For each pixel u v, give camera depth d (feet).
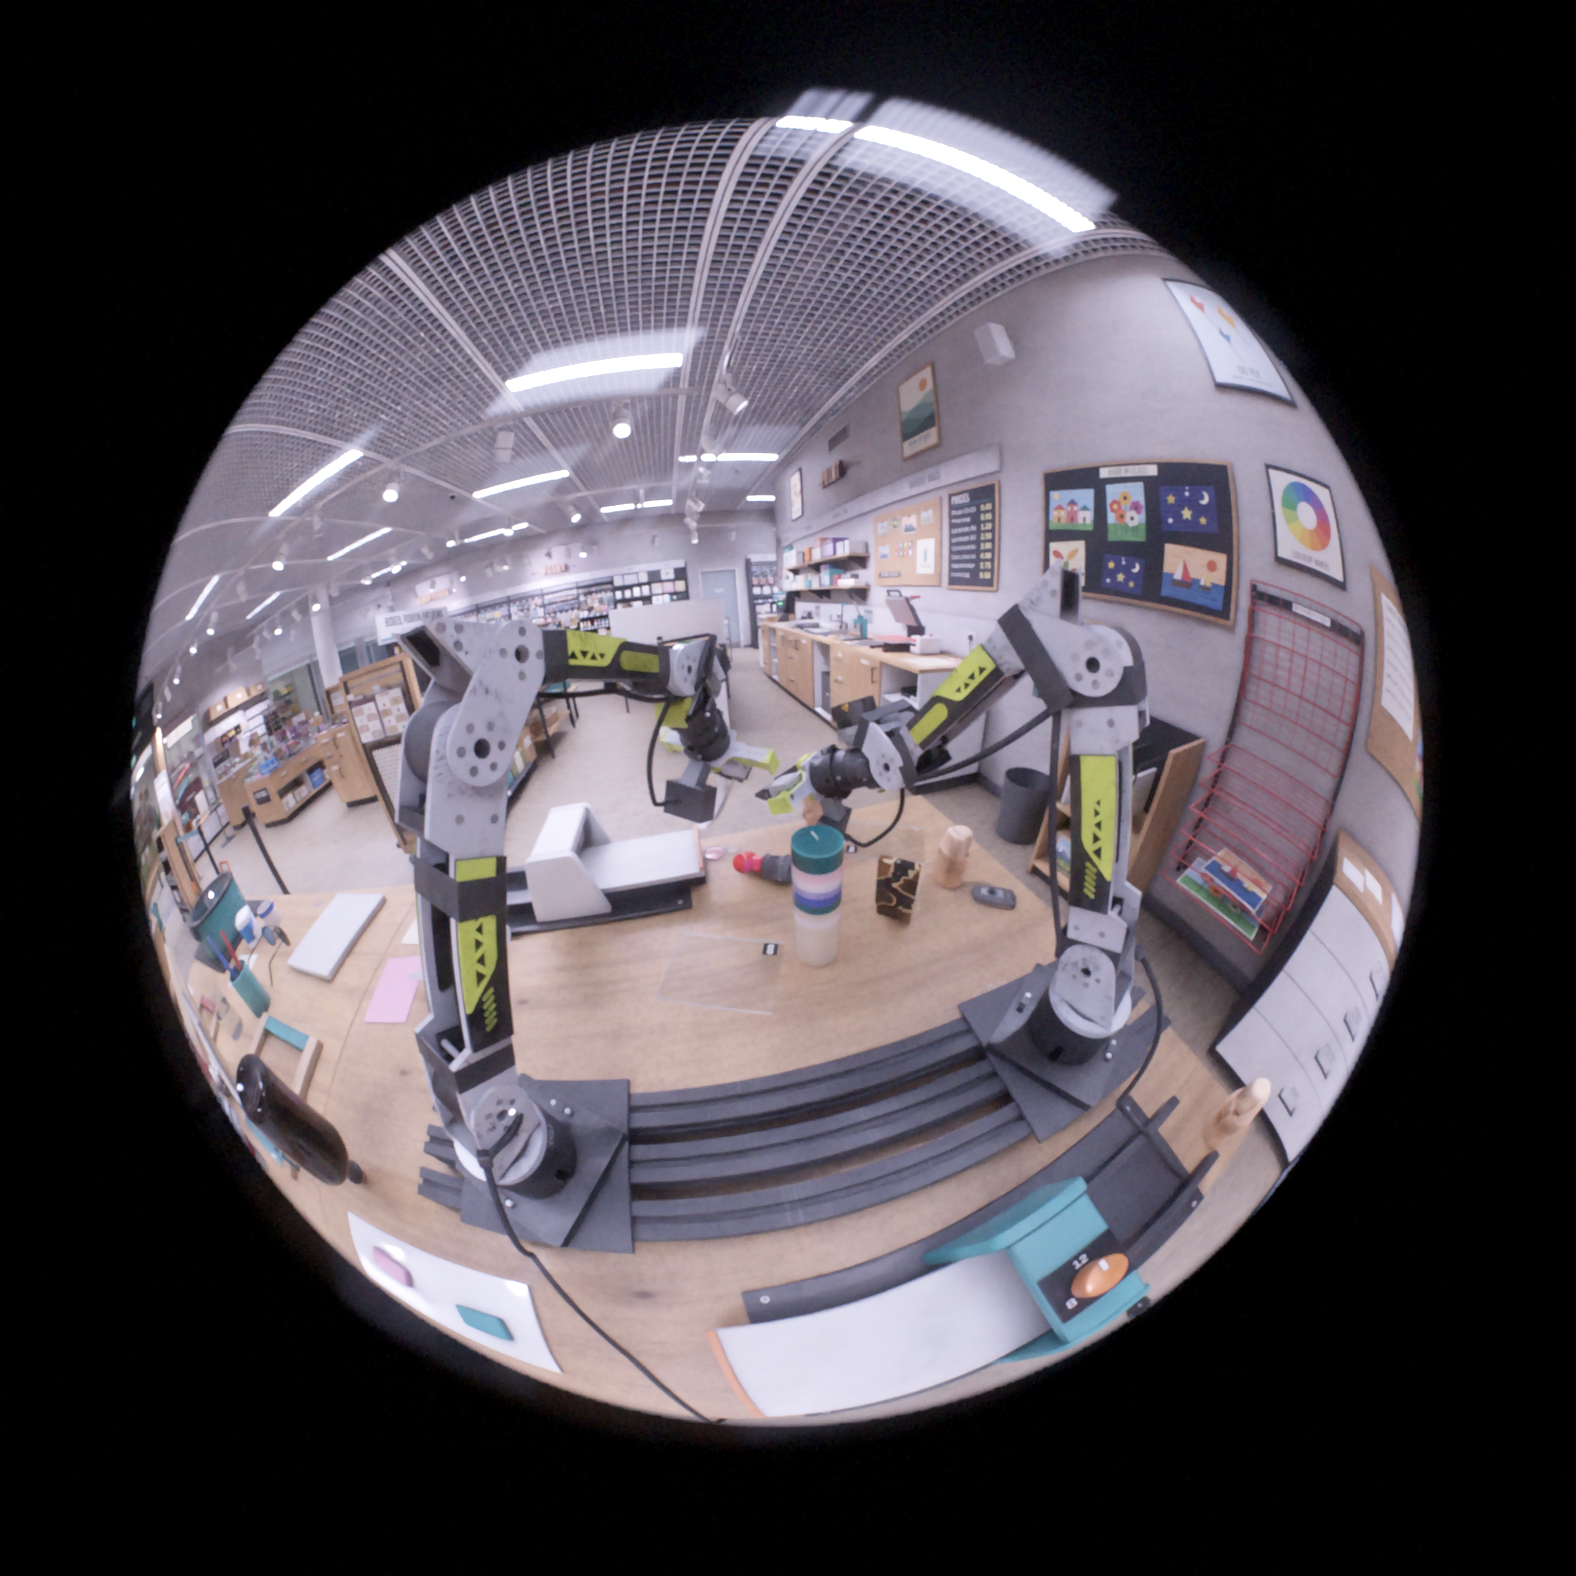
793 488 17.201
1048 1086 0.879
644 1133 0.964
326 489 5.389
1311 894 1.656
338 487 5.889
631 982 1.611
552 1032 1.337
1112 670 0.673
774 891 2.154
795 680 15.729
